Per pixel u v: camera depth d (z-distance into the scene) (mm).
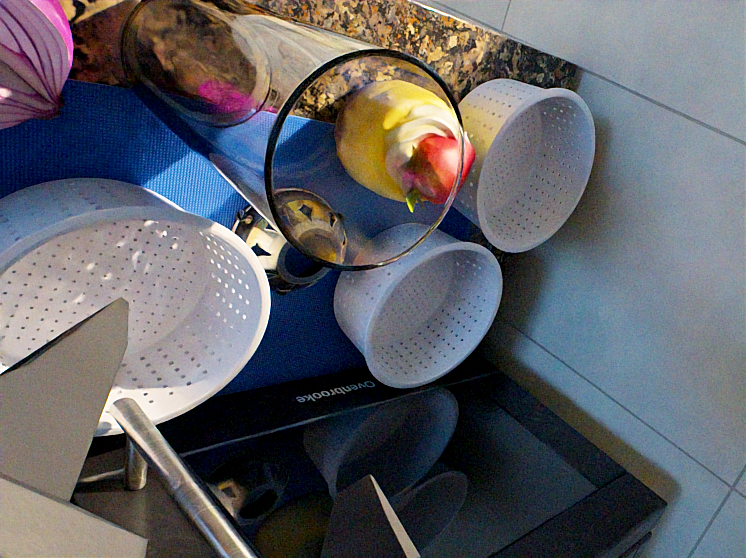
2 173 273
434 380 508
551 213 526
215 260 354
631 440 568
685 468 540
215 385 351
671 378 533
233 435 377
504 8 571
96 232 309
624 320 551
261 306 345
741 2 450
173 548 300
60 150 284
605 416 580
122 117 294
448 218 498
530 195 535
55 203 270
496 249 572
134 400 316
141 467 315
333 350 483
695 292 508
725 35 461
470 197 441
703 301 505
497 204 526
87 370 83
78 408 76
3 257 243
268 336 429
